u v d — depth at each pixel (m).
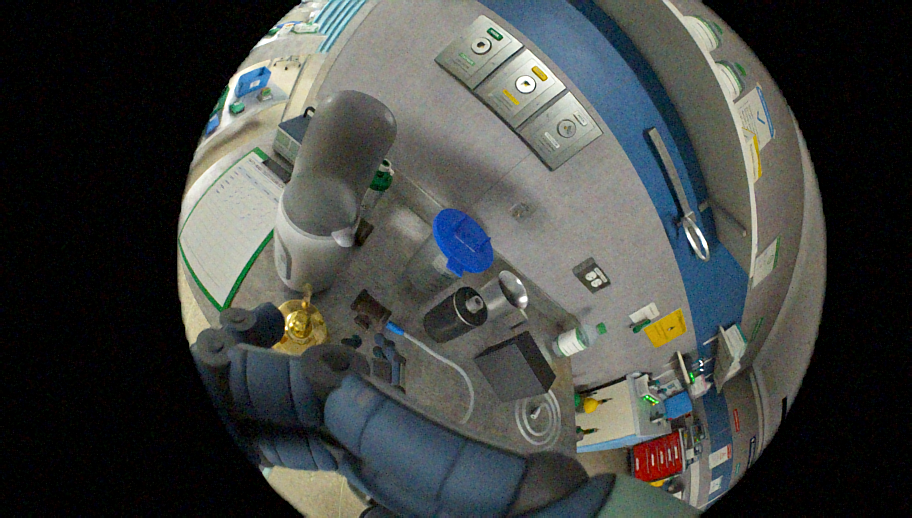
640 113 0.394
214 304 0.113
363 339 0.322
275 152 0.295
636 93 0.365
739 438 1.019
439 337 0.409
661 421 1.364
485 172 0.535
